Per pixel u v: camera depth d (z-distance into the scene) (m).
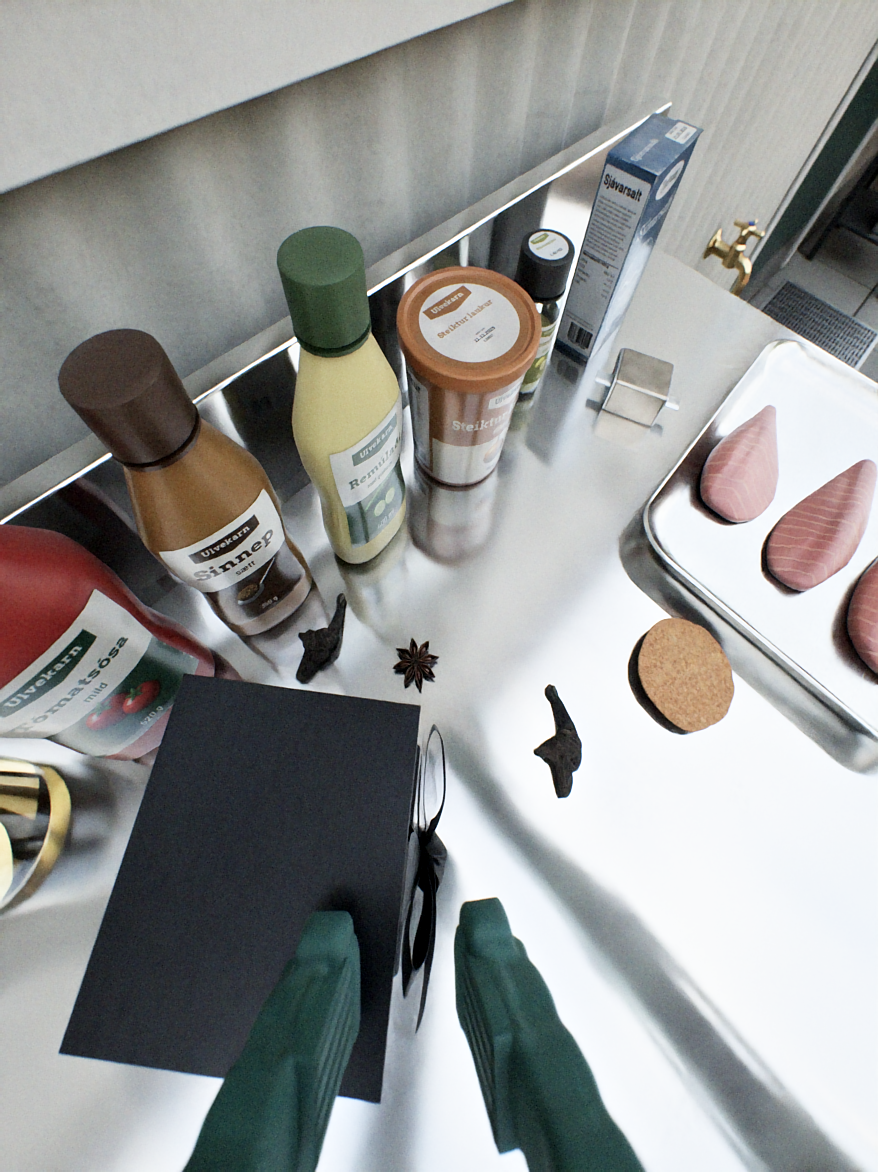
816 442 0.376
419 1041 0.212
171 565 0.201
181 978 0.133
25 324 0.220
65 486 0.217
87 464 0.221
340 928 0.121
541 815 0.254
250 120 0.235
